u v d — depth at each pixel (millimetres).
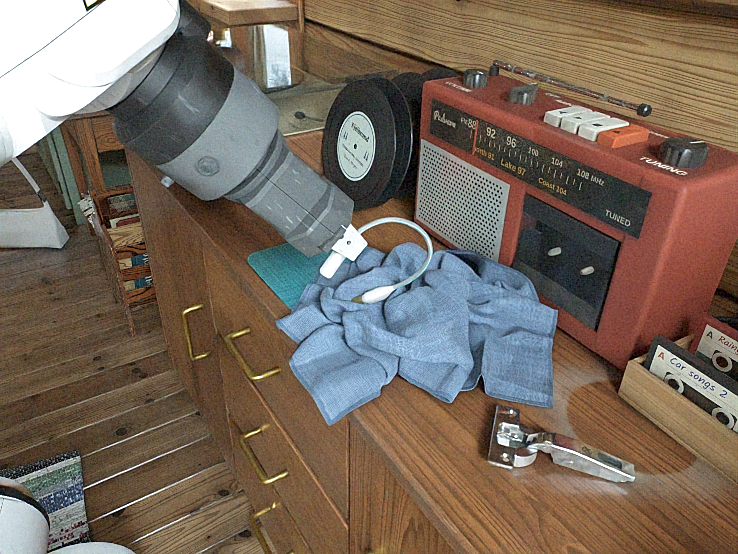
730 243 537
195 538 1227
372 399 532
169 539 1225
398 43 1050
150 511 1279
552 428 507
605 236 531
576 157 538
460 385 542
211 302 913
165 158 385
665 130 569
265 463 905
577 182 543
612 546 418
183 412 1519
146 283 1793
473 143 649
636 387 522
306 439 698
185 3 403
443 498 446
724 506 448
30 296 1936
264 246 758
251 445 953
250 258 730
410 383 550
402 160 773
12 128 293
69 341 1748
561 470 471
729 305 679
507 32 835
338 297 621
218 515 1272
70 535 1226
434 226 760
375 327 553
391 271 643
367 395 526
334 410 528
